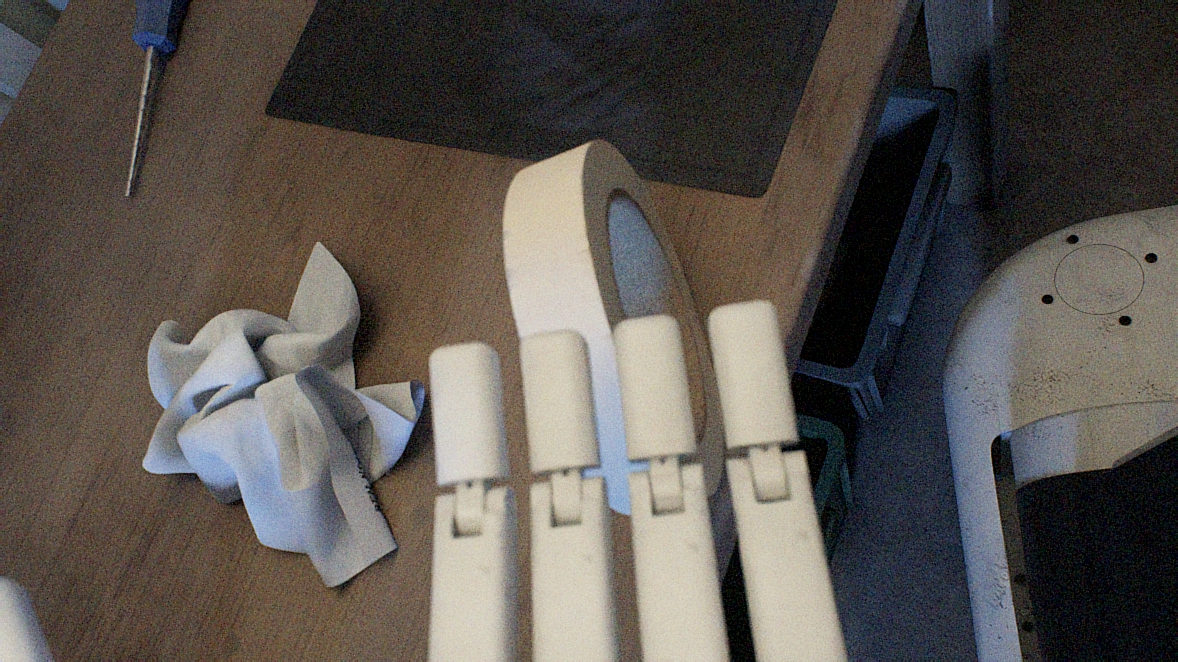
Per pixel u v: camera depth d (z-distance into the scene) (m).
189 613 0.380
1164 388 0.572
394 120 0.427
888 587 0.947
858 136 0.326
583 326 0.218
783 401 0.172
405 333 0.381
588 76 0.385
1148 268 0.599
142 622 0.389
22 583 0.429
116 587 0.402
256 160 0.462
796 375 0.868
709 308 0.325
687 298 0.313
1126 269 0.604
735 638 0.990
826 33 0.343
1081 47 1.055
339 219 0.422
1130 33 1.036
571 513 0.175
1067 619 0.509
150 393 0.437
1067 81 1.048
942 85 0.841
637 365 0.178
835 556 0.979
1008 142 1.053
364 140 0.433
